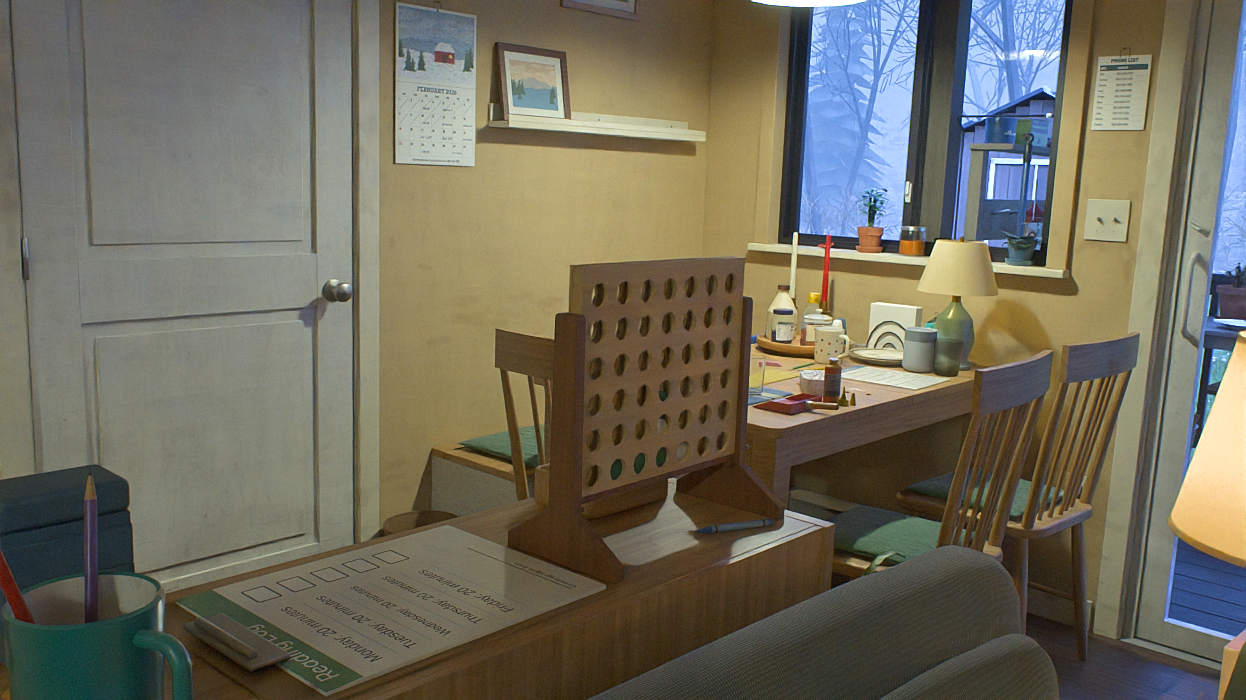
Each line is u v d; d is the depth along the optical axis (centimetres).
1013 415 228.9
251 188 268.0
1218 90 282.0
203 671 75.8
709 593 99.3
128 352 251.3
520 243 335.3
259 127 267.3
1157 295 294.0
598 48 348.2
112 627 60.1
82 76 236.1
